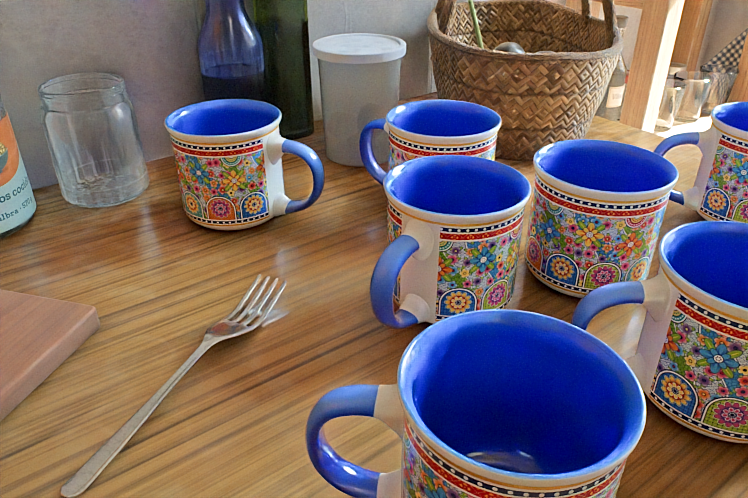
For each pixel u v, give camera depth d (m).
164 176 0.639
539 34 0.853
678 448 0.333
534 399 0.299
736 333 0.295
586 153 0.471
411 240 0.370
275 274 0.480
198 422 0.350
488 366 0.296
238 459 0.327
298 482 0.315
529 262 0.462
